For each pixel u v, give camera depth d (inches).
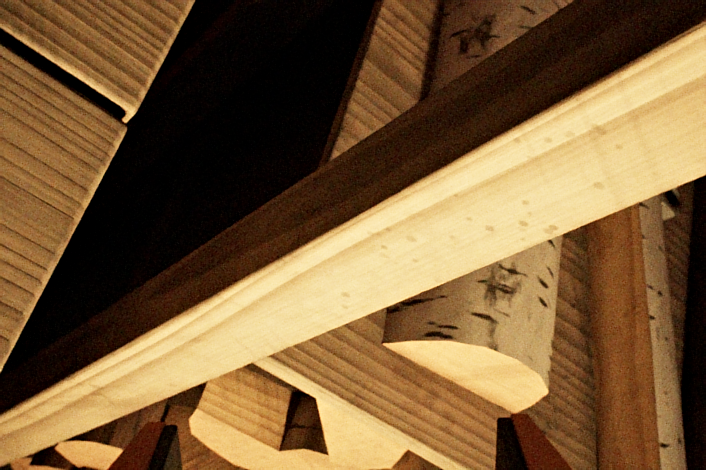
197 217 26.65
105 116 11.99
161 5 13.25
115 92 12.22
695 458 22.61
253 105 34.33
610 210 9.96
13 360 38.24
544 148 9.39
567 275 22.72
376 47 20.99
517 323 17.76
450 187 10.33
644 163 9.20
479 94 10.40
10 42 11.70
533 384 18.23
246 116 28.45
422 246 11.48
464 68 21.51
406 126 11.62
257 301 13.88
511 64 10.15
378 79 20.65
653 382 20.10
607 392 21.40
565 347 21.68
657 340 20.65
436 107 11.18
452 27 22.65
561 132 9.13
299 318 14.01
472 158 9.83
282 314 14.04
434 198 10.58
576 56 9.07
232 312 14.42
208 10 30.73
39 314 39.15
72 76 11.98
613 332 21.82
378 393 17.47
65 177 11.32
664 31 8.05
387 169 11.36
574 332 22.11
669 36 7.95
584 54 8.97
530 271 18.50
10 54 11.41
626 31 8.57
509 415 19.62
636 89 8.41
